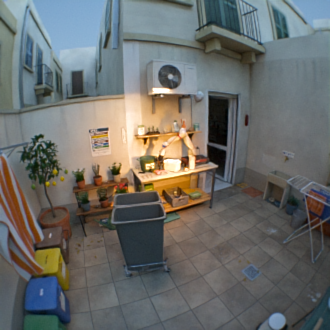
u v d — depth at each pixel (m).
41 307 0.867
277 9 2.876
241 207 3.022
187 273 1.768
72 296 1.376
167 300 1.431
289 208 2.535
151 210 1.727
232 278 1.611
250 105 3.426
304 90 2.119
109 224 2.530
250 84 3.260
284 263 1.624
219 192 3.654
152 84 2.194
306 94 2.105
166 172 2.525
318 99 1.910
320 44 1.466
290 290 1.228
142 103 2.540
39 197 2.298
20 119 1.859
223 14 2.449
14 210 0.840
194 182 3.423
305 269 1.414
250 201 3.190
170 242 2.305
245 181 4.002
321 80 1.738
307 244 1.797
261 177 3.501
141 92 2.477
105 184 2.547
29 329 0.624
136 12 1.974
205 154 3.329
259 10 2.736
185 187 3.370
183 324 1.150
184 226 2.638
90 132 2.361
